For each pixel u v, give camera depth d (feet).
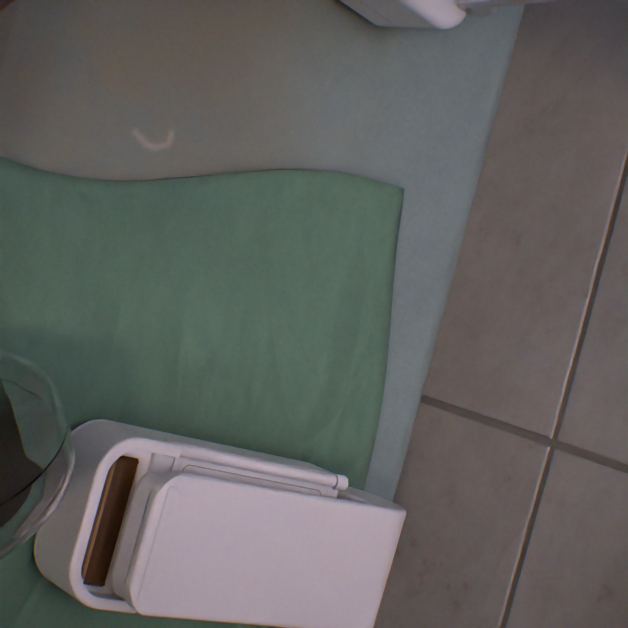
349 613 1.320
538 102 1.690
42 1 1.159
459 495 1.667
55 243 1.195
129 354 1.257
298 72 1.313
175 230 1.260
